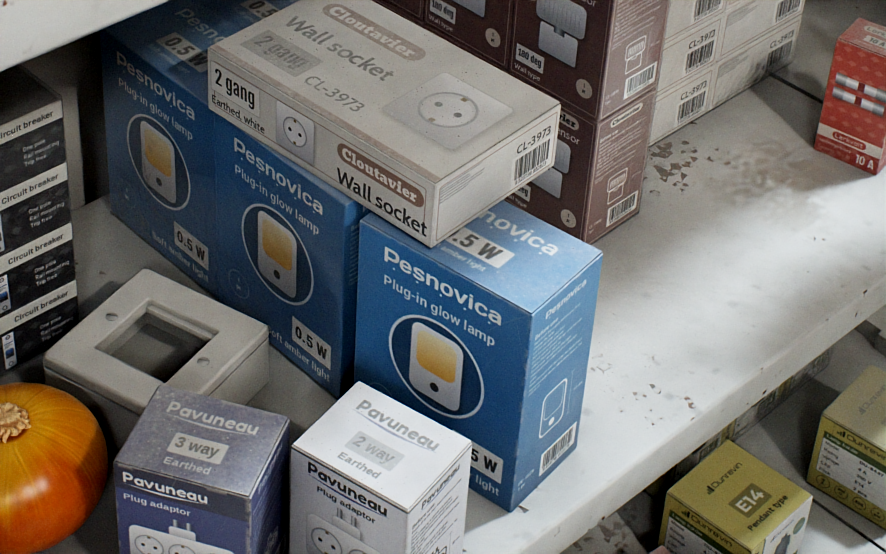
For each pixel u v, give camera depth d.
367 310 0.902
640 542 1.322
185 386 0.905
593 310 0.880
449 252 0.857
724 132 1.177
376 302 0.895
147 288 0.965
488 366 0.859
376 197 0.870
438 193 0.840
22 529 0.828
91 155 1.101
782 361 1.009
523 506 0.903
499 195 0.885
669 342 1.007
